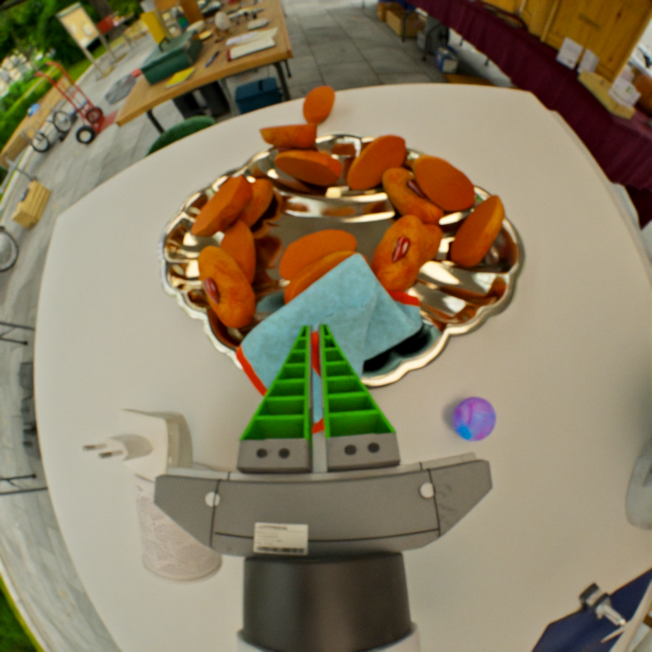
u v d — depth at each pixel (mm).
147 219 292
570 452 184
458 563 177
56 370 268
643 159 453
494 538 178
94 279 286
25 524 1034
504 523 180
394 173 220
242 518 79
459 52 1486
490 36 648
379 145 216
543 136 260
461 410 186
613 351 196
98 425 243
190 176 298
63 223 332
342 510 81
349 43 1611
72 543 212
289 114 303
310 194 254
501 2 552
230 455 222
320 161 227
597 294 210
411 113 283
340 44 1617
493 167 254
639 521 124
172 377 244
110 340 262
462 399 211
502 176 250
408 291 234
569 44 352
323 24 1796
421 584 177
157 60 494
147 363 250
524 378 207
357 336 192
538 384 204
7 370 1345
